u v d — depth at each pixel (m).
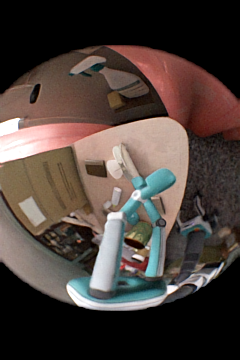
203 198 0.673
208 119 0.170
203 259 0.391
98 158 0.288
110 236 0.055
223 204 0.498
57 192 0.336
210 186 0.593
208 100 0.076
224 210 0.486
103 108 0.455
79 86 0.177
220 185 0.507
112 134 0.220
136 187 0.141
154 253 0.058
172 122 0.128
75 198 0.410
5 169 0.143
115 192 0.281
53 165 0.313
